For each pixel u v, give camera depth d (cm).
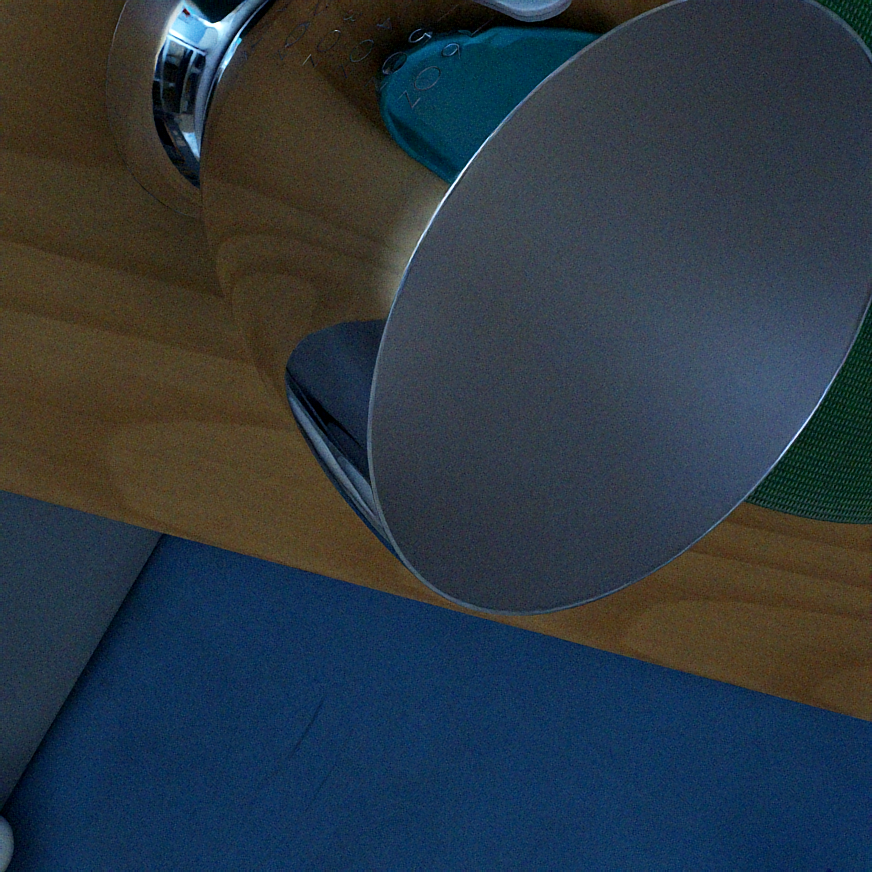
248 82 22.1
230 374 29.5
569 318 26.4
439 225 27.1
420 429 25.4
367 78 20.0
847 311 24.2
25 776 101.5
